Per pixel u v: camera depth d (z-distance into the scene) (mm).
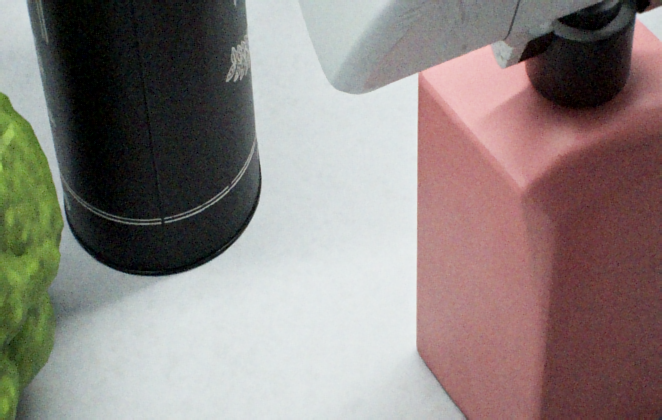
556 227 471
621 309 517
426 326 583
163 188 605
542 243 478
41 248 547
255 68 708
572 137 485
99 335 616
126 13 550
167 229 619
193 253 631
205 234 628
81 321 621
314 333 612
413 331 611
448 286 552
